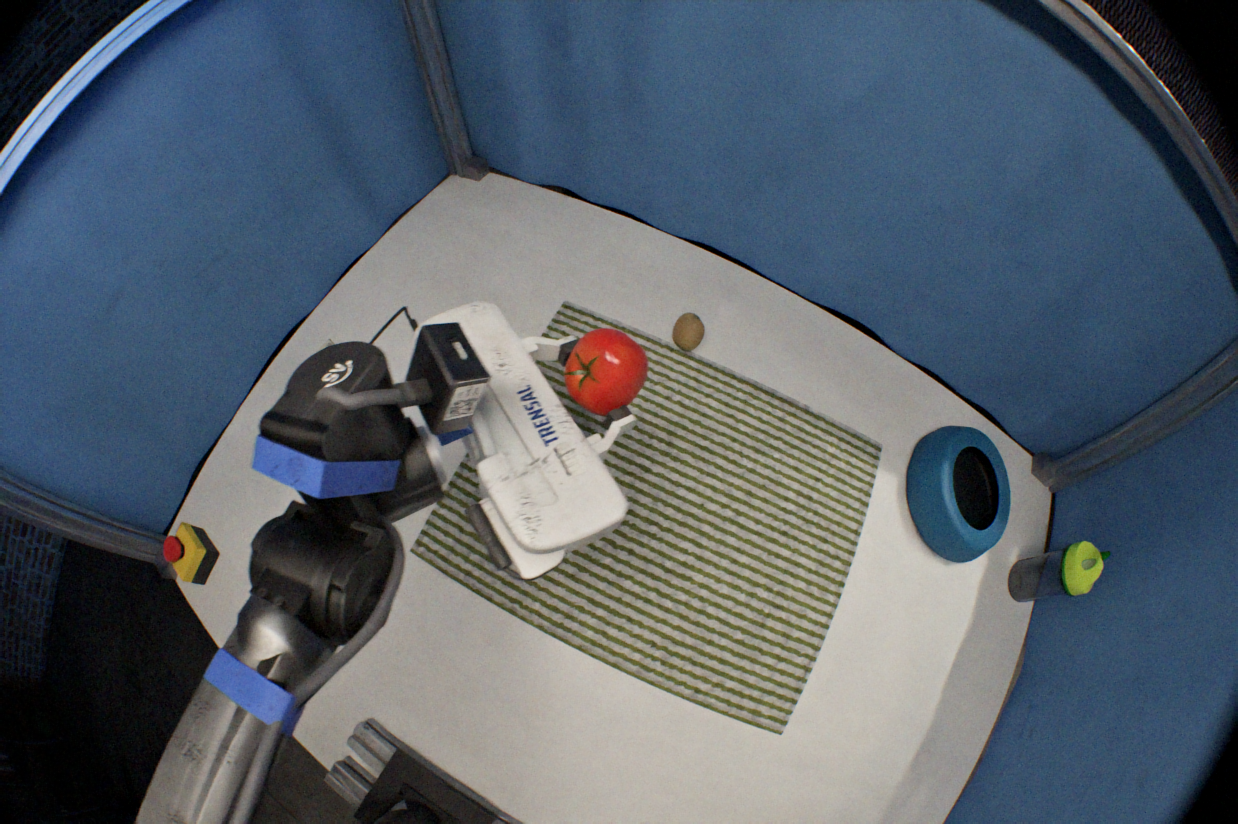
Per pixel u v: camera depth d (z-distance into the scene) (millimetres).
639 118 524
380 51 462
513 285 660
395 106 564
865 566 491
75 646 1052
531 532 253
